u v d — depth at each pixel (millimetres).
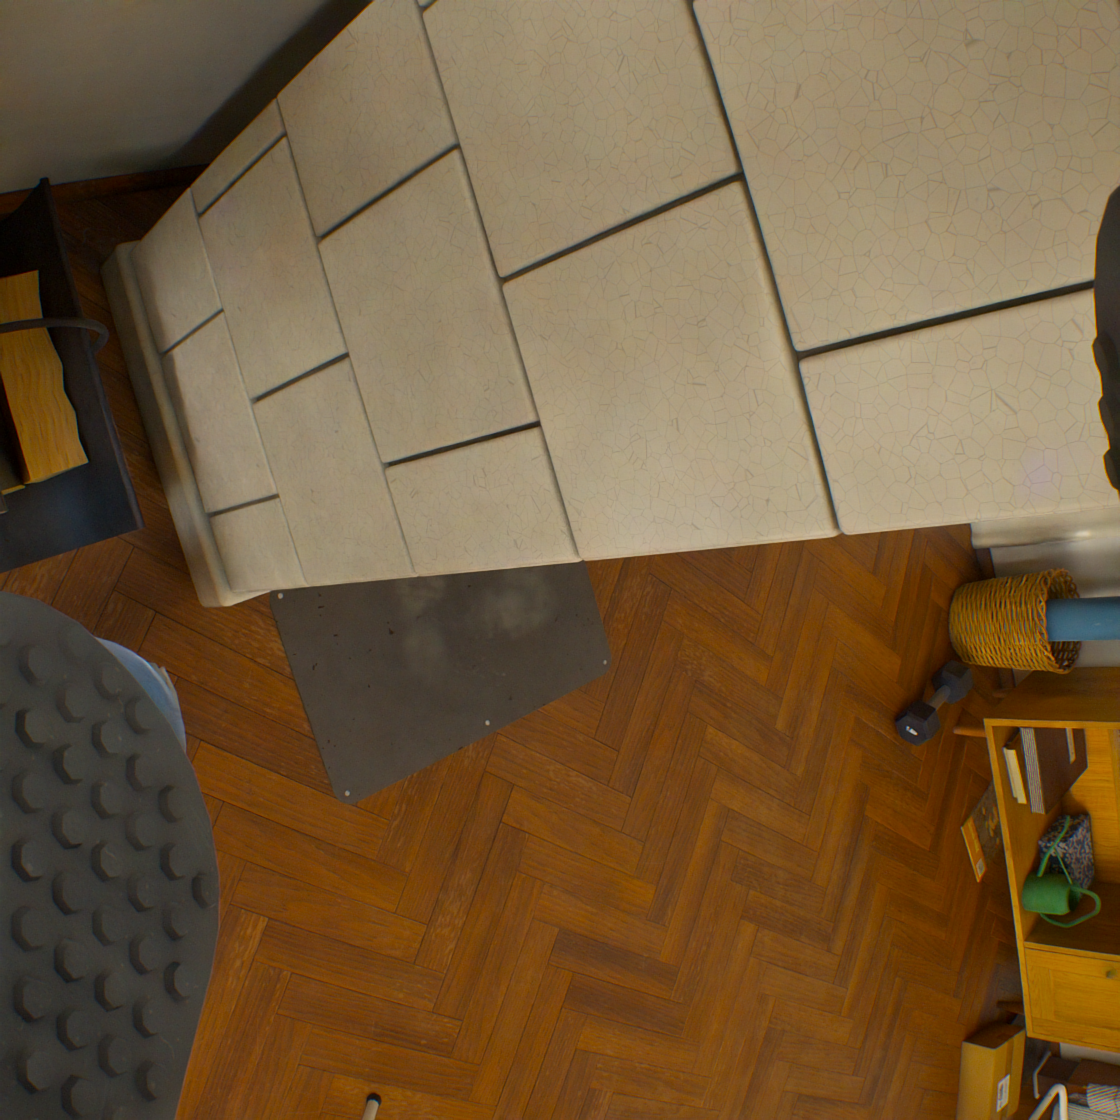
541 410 757
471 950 1647
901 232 502
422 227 795
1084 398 456
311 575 1132
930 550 2605
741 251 581
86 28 879
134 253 1259
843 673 2326
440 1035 1596
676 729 1975
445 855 1631
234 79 1140
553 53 637
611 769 1865
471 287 773
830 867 2258
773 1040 2107
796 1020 2160
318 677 1515
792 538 622
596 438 722
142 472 1372
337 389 968
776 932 2146
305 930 1469
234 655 1438
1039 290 458
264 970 1422
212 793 1400
